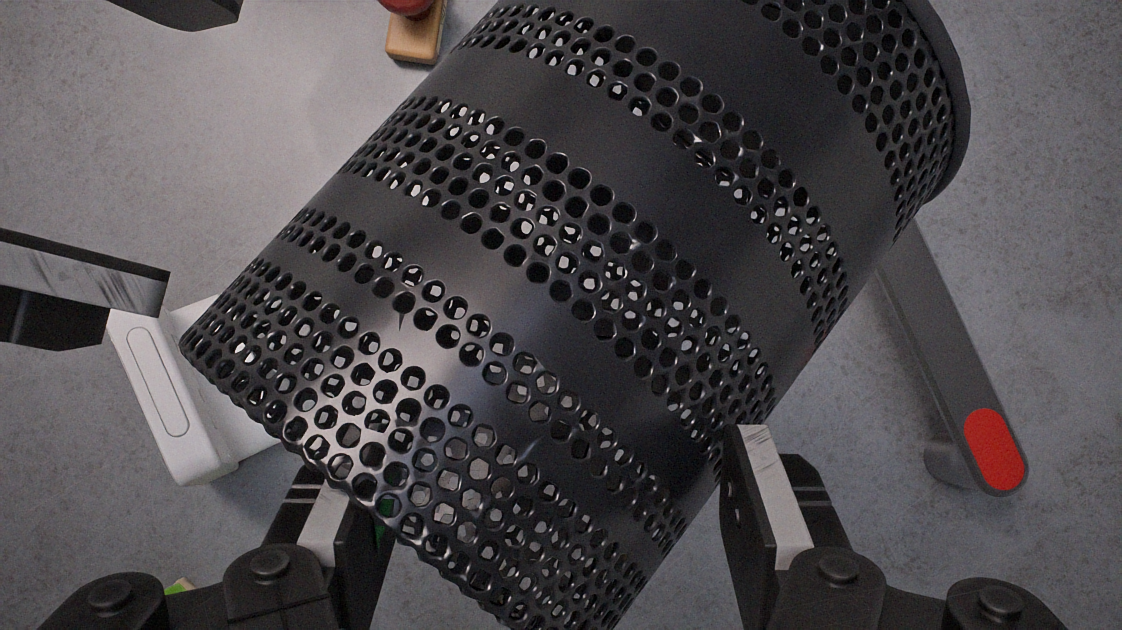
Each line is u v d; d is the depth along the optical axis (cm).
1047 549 47.8
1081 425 48.1
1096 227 48.7
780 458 14.9
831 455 48.2
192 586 48.0
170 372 40.3
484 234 14.8
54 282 11.7
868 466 48.1
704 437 16.1
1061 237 48.7
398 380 14.1
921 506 48.0
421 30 48.0
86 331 12.4
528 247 14.7
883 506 48.0
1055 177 48.8
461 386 14.1
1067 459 48.0
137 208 49.5
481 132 15.7
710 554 48.0
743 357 16.1
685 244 15.2
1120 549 47.7
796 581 12.0
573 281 14.7
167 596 12.5
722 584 47.9
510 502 14.1
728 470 16.0
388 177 15.9
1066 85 49.1
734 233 15.6
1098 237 48.6
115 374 49.0
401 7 44.4
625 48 24.3
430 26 48.0
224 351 15.1
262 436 46.3
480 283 14.5
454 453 23.5
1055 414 48.1
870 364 48.4
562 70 15.9
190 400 40.4
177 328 46.1
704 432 16.1
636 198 15.1
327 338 22.1
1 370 49.1
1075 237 48.6
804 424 48.3
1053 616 11.3
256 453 48.6
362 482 14.4
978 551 47.8
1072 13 49.3
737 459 15.1
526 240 14.8
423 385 14.1
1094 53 49.2
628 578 16.1
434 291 49.0
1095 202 48.7
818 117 16.1
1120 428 48.1
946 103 17.9
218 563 48.4
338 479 13.7
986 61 49.2
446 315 14.4
